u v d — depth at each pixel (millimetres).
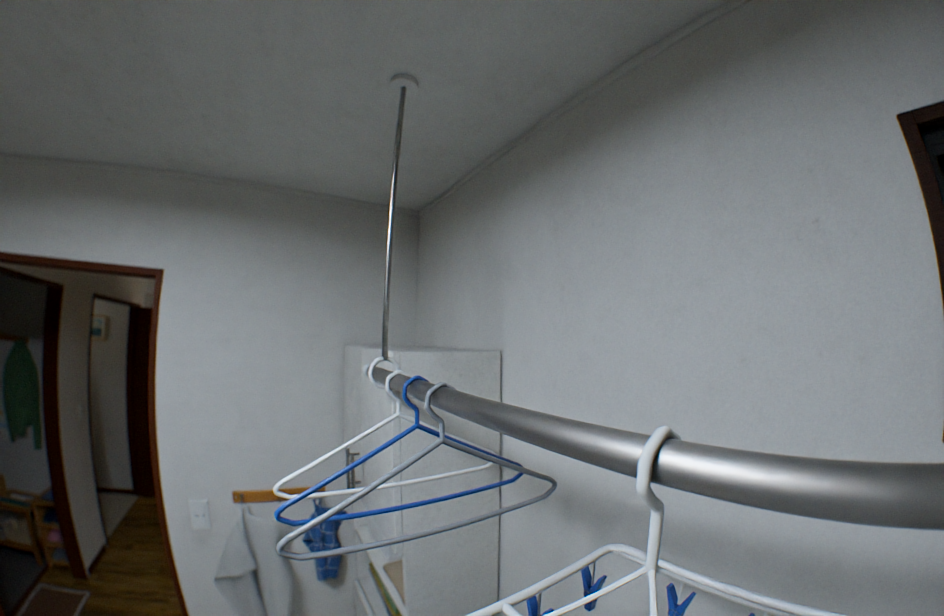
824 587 236
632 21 507
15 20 216
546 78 686
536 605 292
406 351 803
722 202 459
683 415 483
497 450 860
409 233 1485
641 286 579
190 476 883
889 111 240
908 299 234
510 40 581
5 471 966
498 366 897
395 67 650
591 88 695
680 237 520
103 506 1847
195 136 801
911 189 229
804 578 264
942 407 180
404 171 1133
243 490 975
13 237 595
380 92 729
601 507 584
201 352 981
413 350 876
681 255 517
